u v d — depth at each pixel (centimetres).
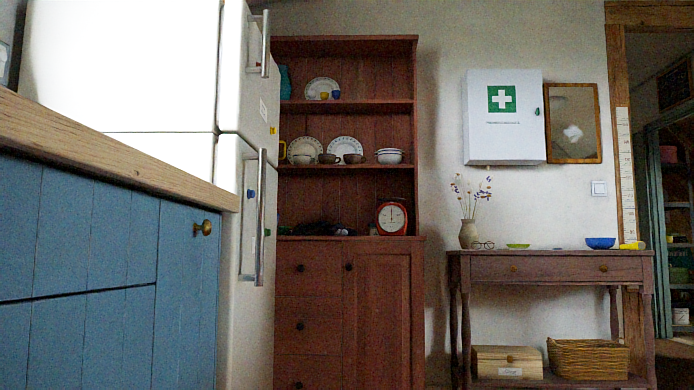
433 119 275.0
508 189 268.5
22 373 47.7
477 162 262.3
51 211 52.5
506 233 265.4
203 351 101.8
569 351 224.9
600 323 257.5
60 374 53.8
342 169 257.0
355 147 270.0
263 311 147.1
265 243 150.0
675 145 495.9
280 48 268.7
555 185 267.8
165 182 72.6
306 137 272.7
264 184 120.6
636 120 497.3
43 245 51.1
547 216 265.8
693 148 525.7
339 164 265.7
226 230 115.6
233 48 121.4
